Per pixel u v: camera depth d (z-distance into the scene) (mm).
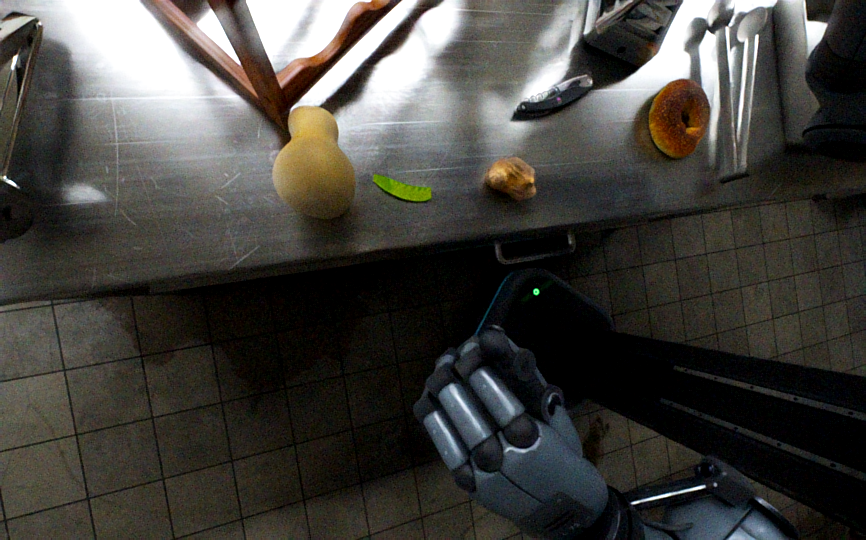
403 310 1190
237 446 1053
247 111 330
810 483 466
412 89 372
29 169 287
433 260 1220
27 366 925
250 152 330
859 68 250
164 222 311
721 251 1572
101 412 966
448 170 382
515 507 185
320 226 346
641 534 195
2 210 259
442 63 381
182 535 1012
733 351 1582
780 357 1660
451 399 193
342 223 351
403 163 369
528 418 177
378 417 1163
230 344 1051
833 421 477
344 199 299
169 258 312
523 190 376
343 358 1137
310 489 1105
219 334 1044
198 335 1030
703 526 208
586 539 197
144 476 990
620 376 838
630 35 405
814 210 1736
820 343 1735
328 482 1119
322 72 316
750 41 476
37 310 932
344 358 1137
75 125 295
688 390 675
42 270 288
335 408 1128
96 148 299
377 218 361
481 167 392
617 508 202
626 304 1432
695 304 1528
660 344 786
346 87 354
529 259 512
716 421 601
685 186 469
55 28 293
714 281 1558
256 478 1065
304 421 1103
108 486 968
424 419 207
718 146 485
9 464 913
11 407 915
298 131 297
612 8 391
